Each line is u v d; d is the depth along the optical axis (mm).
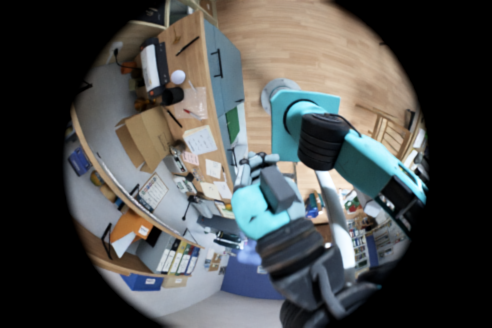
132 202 307
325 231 2419
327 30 332
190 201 926
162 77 319
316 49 553
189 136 547
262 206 80
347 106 826
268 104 1063
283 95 307
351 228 2171
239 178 117
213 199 962
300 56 667
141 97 403
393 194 61
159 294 295
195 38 211
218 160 621
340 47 414
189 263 599
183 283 486
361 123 862
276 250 56
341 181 1545
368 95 603
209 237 1534
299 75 810
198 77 340
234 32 595
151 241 431
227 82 570
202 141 552
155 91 330
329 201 241
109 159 302
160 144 485
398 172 52
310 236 56
